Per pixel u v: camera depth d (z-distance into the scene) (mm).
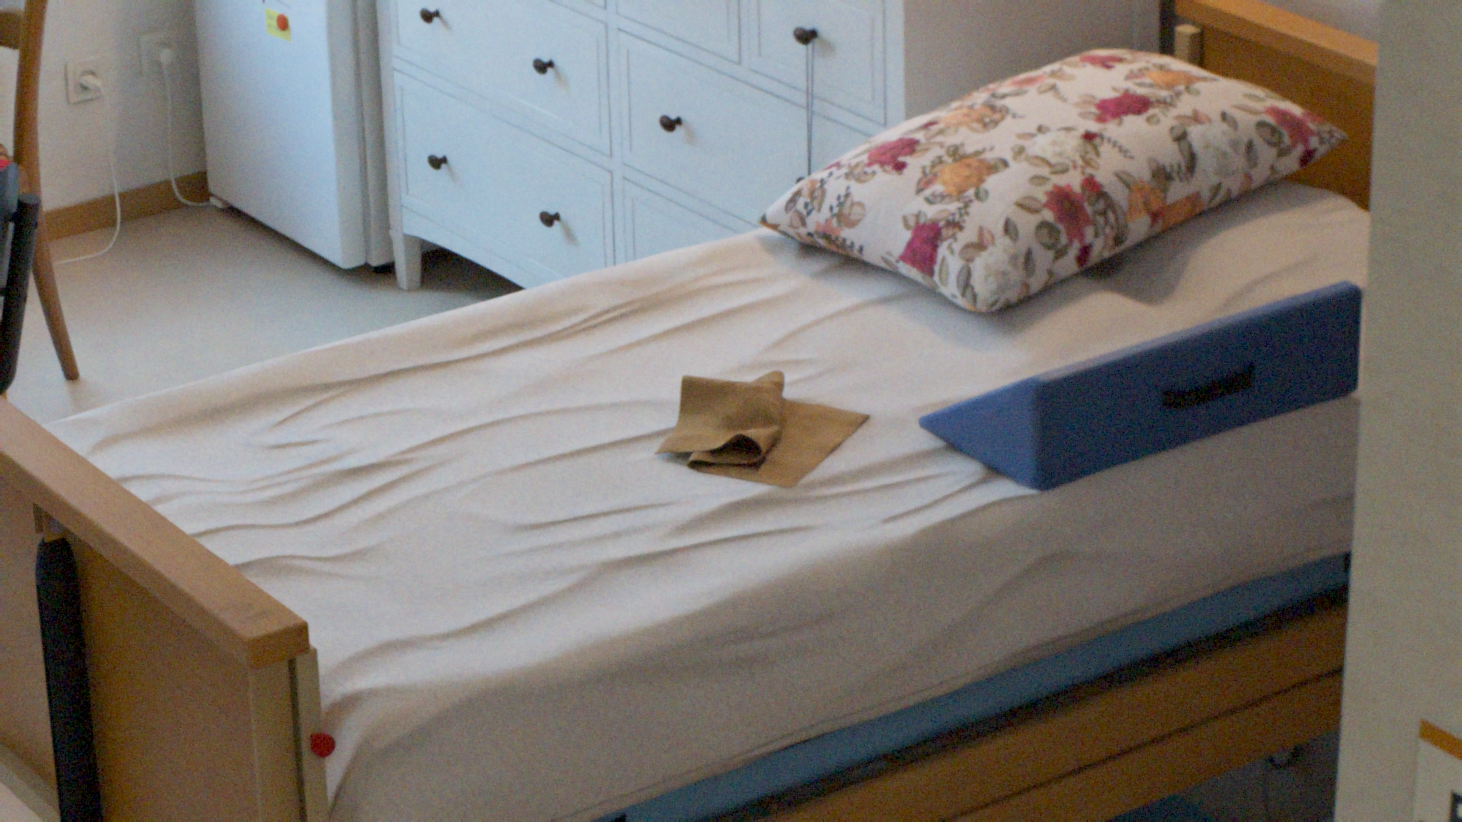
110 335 6809
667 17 5870
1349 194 5181
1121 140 4876
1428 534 1820
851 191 4937
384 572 4244
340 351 4779
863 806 4217
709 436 4486
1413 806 1877
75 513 4010
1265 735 4522
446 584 4205
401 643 4040
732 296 4911
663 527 4300
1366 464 1849
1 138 7048
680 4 5823
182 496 4416
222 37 7100
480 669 3955
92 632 4198
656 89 5952
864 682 4099
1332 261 4813
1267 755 4539
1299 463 4383
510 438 4556
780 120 5664
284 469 4520
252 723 3789
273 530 4341
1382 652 1875
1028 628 4193
